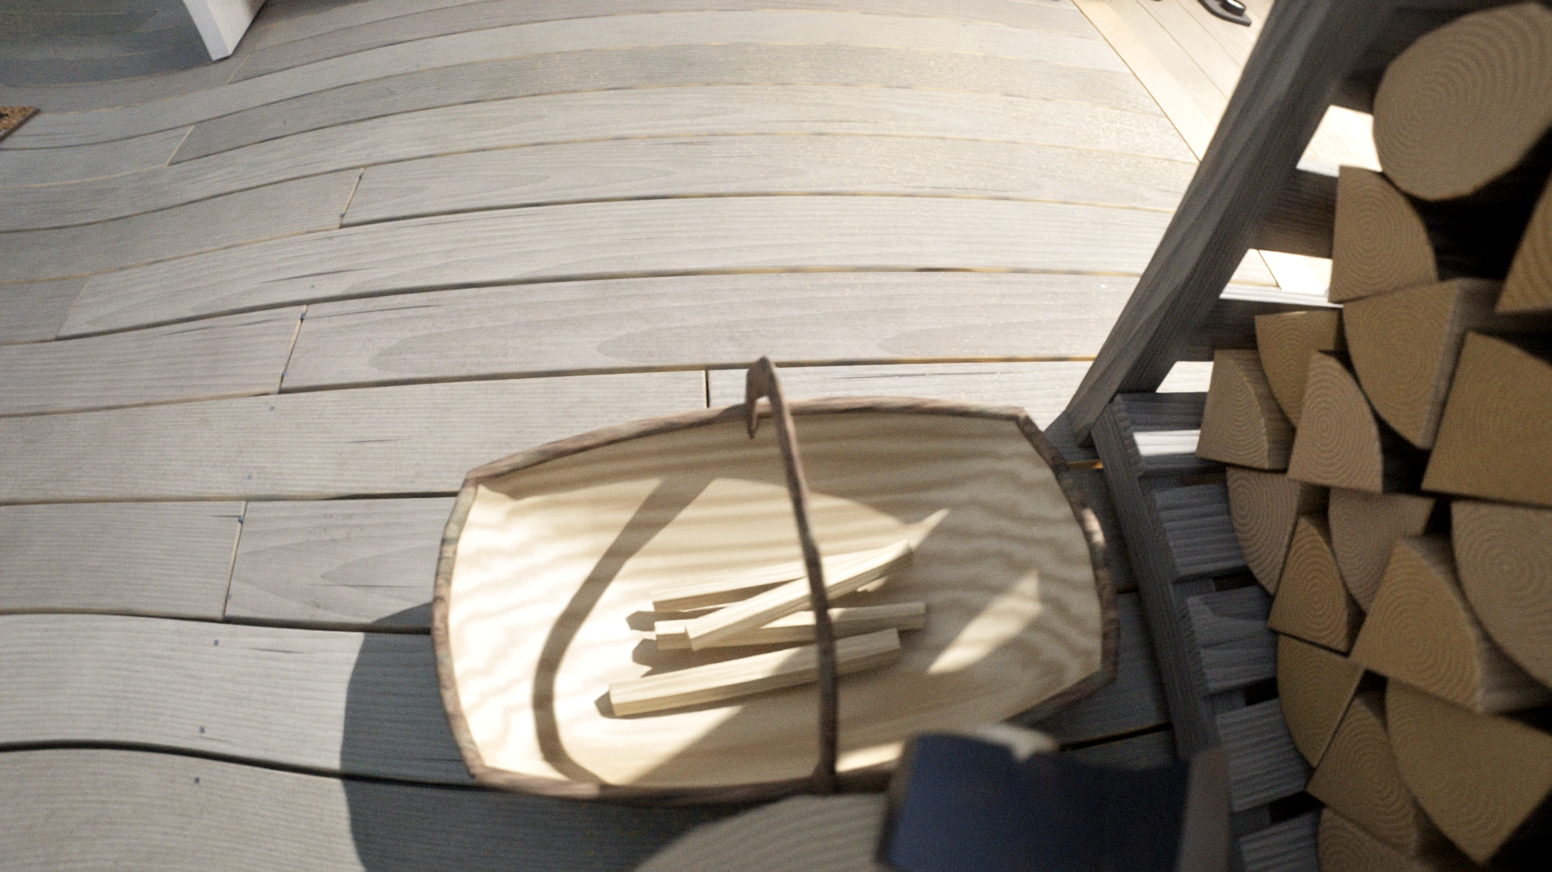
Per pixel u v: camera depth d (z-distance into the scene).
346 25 1.143
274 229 0.815
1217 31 1.309
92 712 0.481
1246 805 0.415
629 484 0.552
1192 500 0.549
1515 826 0.276
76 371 0.684
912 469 0.581
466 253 0.788
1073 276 0.810
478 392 0.688
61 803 0.442
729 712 0.505
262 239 0.810
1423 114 0.295
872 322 0.754
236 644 0.534
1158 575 0.544
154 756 0.469
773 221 0.829
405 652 0.549
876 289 0.780
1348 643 0.397
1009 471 0.561
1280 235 0.473
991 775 0.222
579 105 0.951
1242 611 0.497
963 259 0.812
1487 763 0.285
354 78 1.019
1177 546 0.526
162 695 0.498
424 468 0.641
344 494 0.626
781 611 0.522
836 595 0.536
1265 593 0.505
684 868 0.224
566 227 0.813
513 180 0.859
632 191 0.850
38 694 0.485
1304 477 0.424
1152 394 0.605
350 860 0.452
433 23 1.115
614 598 0.549
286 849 0.448
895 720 0.480
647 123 0.928
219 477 0.621
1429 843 0.325
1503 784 0.279
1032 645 0.504
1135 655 0.574
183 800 0.454
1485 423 0.284
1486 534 0.280
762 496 0.573
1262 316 0.490
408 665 0.544
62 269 0.783
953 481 0.584
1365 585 0.381
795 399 0.550
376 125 0.935
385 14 1.156
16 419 0.642
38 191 0.884
